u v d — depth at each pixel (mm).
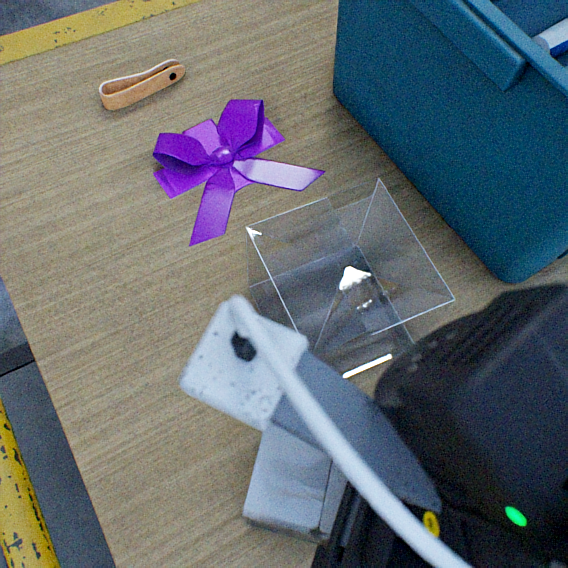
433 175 539
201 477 454
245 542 436
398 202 575
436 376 158
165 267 532
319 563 269
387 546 237
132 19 669
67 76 625
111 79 626
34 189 562
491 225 501
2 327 1400
